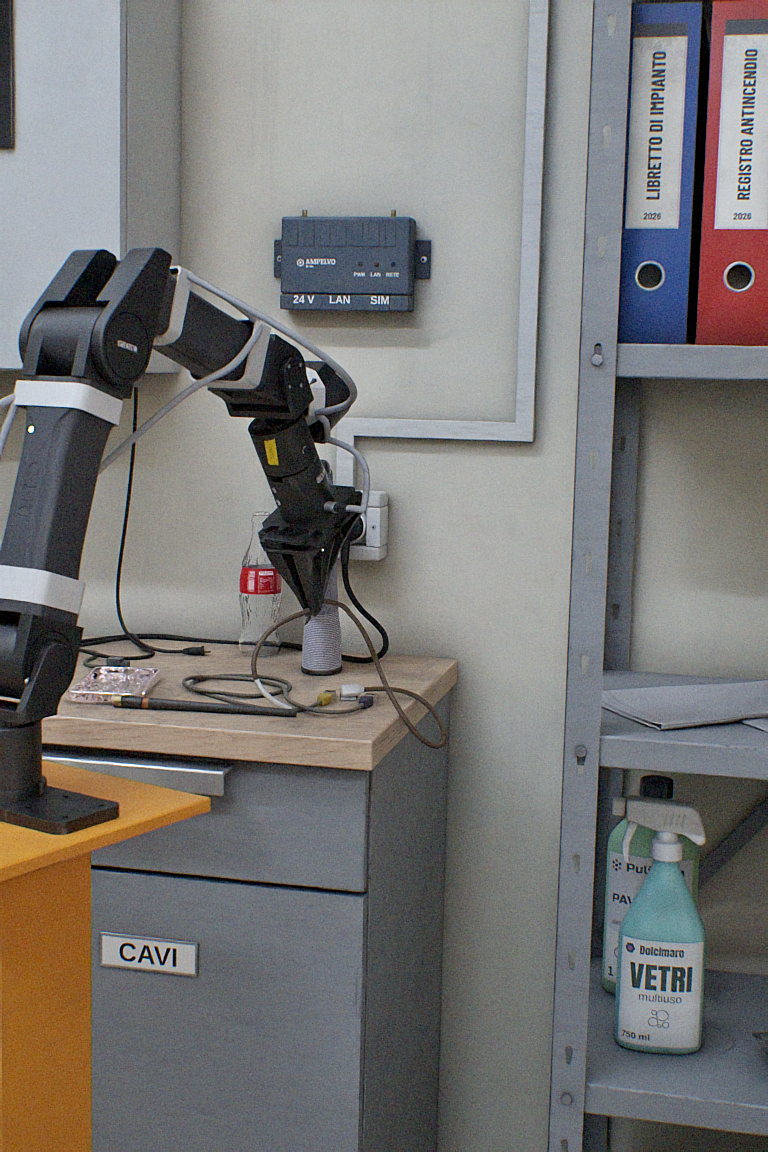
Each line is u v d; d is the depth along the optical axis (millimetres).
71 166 1765
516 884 1950
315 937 1545
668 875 1632
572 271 1839
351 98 1874
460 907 1971
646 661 1877
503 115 1835
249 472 1963
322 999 1551
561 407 1862
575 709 1526
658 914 1632
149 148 1828
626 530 1849
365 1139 1586
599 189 1459
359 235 1854
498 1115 1994
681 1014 1637
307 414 1533
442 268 1874
